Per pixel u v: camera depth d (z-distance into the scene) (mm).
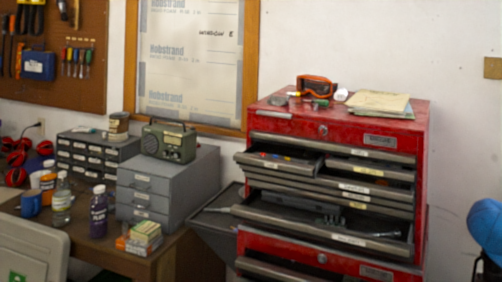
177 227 1695
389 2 1764
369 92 1644
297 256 1389
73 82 2381
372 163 1396
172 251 1611
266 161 1310
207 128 2051
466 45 1653
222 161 2054
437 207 1690
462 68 1658
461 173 1658
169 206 1649
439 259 1686
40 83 2479
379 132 1320
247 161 1333
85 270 2374
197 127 2072
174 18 2176
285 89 1781
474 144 1641
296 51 1915
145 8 2243
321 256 1355
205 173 1882
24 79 2526
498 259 1261
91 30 2334
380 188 1236
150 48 2231
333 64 1851
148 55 2236
